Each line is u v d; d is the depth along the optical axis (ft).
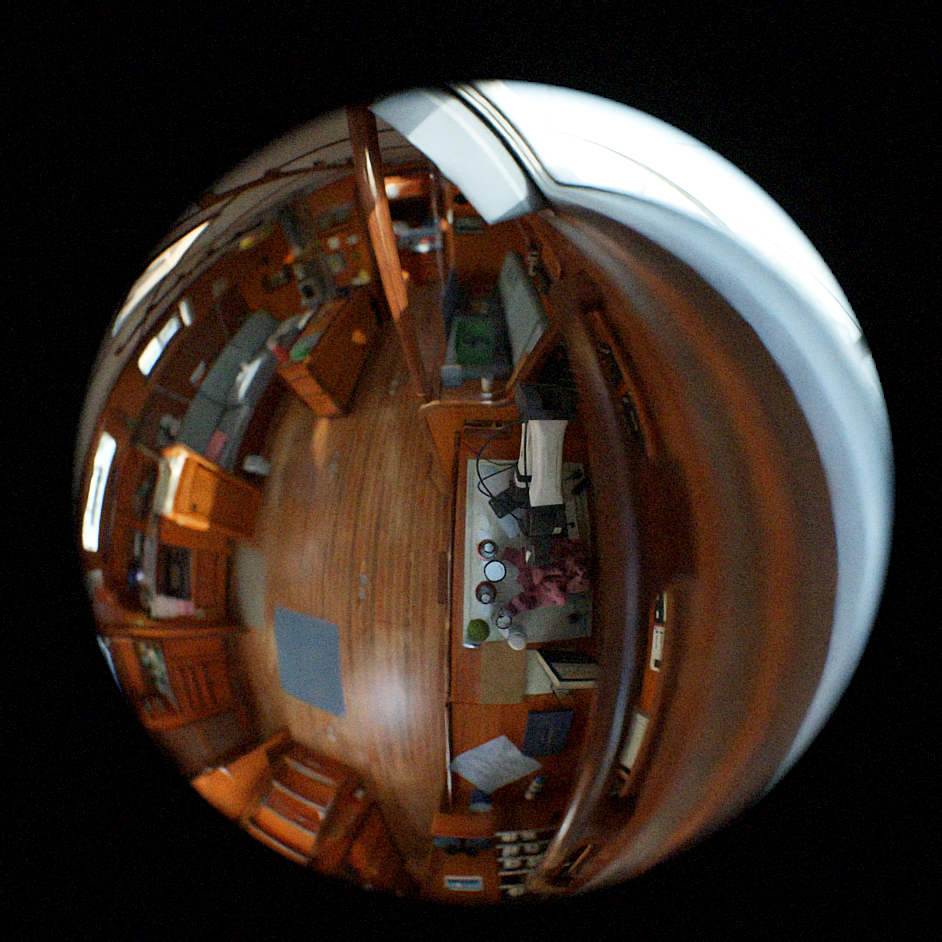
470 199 0.399
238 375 4.762
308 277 4.445
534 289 3.908
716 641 0.173
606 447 0.428
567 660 1.758
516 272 4.345
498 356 4.908
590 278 0.563
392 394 6.321
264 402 5.551
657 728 0.281
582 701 1.851
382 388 6.401
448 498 5.404
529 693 1.912
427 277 8.072
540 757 1.595
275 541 4.953
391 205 6.338
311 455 5.729
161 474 2.285
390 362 6.756
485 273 5.862
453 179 0.305
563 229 0.386
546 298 1.369
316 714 3.506
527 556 1.730
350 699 3.821
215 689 2.190
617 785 0.723
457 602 2.221
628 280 0.240
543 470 1.379
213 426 4.420
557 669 1.536
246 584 4.480
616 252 0.248
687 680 0.229
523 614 2.189
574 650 2.057
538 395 1.283
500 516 2.398
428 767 3.240
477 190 0.355
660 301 0.208
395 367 6.681
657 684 0.398
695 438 0.261
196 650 2.206
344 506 5.304
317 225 2.741
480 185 0.332
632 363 0.537
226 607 4.011
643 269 0.198
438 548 5.065
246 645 3.867
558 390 1.357
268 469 5.489
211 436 4.408
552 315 1.424
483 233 4.339
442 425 2.610
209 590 3.460
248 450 5.159
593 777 0.212
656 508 0.351
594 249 0.298
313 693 3.727
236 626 3.765
